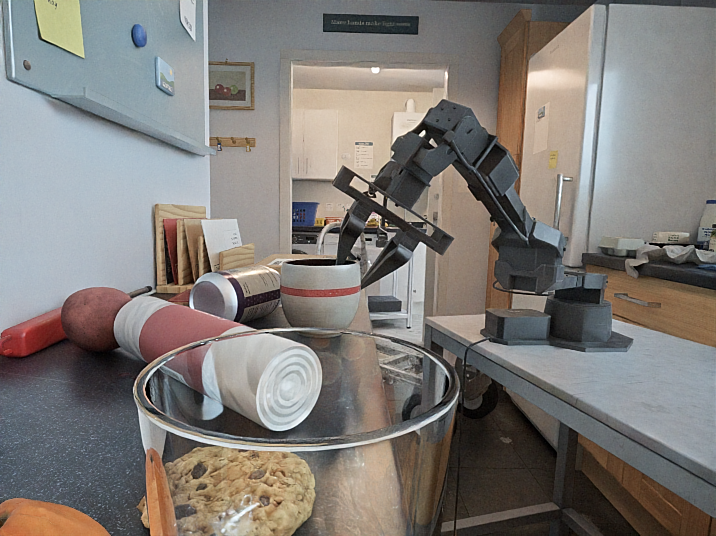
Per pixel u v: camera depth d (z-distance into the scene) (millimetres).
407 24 2819
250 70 2853
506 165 491
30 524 112
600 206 1720
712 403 604
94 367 369
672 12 1632
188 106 826
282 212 2964
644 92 1667
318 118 4622
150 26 662
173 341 312
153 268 712
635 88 1665
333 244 4636
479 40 2849
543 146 2019
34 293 442
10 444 245
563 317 884
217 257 751
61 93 463
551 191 1930
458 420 2245
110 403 301
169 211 737
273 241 3002
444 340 1000
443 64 2866
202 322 314
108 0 547
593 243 1738
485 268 3038
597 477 1695
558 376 697
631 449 534
